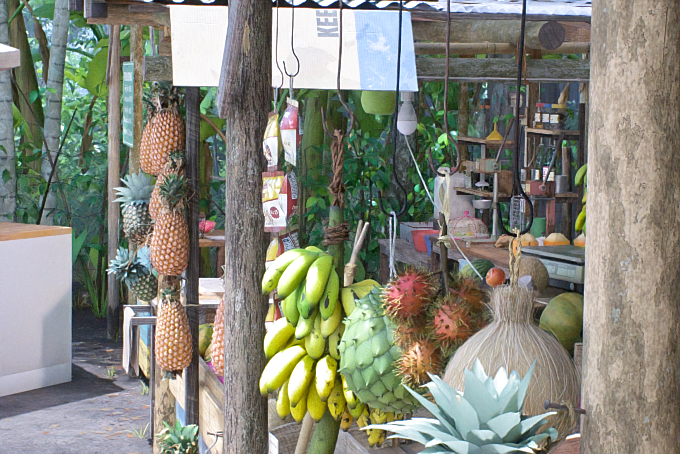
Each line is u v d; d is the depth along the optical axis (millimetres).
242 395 2909
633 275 1182
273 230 2675
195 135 5800
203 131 12745
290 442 4910
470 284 1740
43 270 9672
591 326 1207
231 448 2925
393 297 1701
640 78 1169
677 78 1173
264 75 2871
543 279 5766
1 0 12116
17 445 8200
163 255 5715
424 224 11855
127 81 9894
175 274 5756
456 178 11316
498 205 1484
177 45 4087
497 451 1162
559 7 4712
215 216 12651
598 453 1206
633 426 1191
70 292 9887
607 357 1195
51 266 9730
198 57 4088
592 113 1202
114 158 11377
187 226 5815
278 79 4114
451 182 11303
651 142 1173
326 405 2174
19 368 9549
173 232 5697
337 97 16269
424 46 4783
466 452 1170
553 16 4660
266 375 2212
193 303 5836
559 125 9551
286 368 2175
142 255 9628
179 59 4076
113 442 8301
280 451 4906
